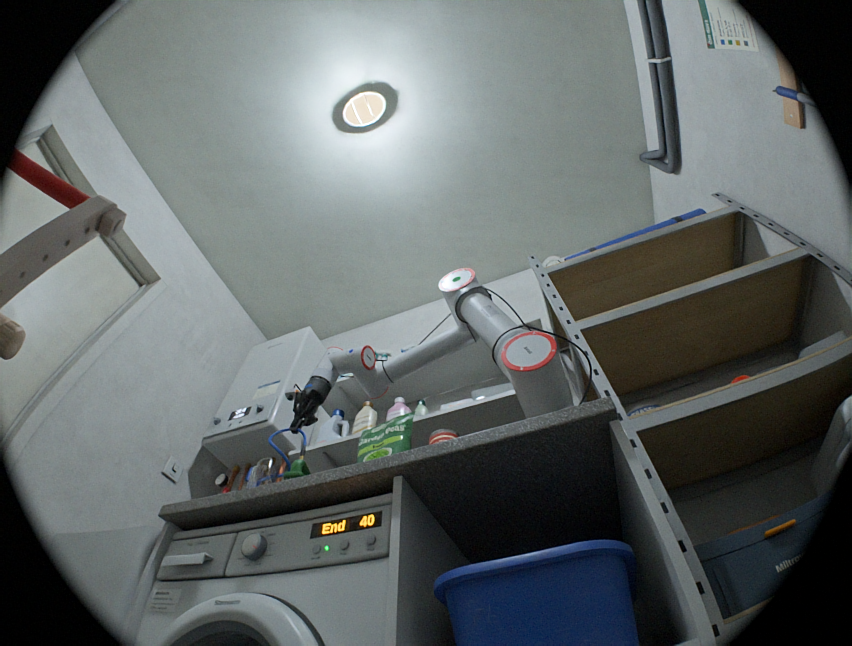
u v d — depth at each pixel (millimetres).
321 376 1172
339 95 1738
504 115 1796
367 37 1602
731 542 639
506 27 1582
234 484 1764
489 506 811
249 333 2387
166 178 1929
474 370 1637
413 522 717
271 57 1634
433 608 665
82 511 1136
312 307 2404
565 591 503
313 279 2291
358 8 1535
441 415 1296
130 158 1824
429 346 1241
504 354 823
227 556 751
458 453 704
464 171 1947
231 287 2315
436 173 1952
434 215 2077
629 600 497
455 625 543
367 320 2464
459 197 2023
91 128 1607
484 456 710
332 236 2139
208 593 696
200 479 1685
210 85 1687
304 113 1779
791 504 859
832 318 987
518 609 509
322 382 1160
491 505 809
